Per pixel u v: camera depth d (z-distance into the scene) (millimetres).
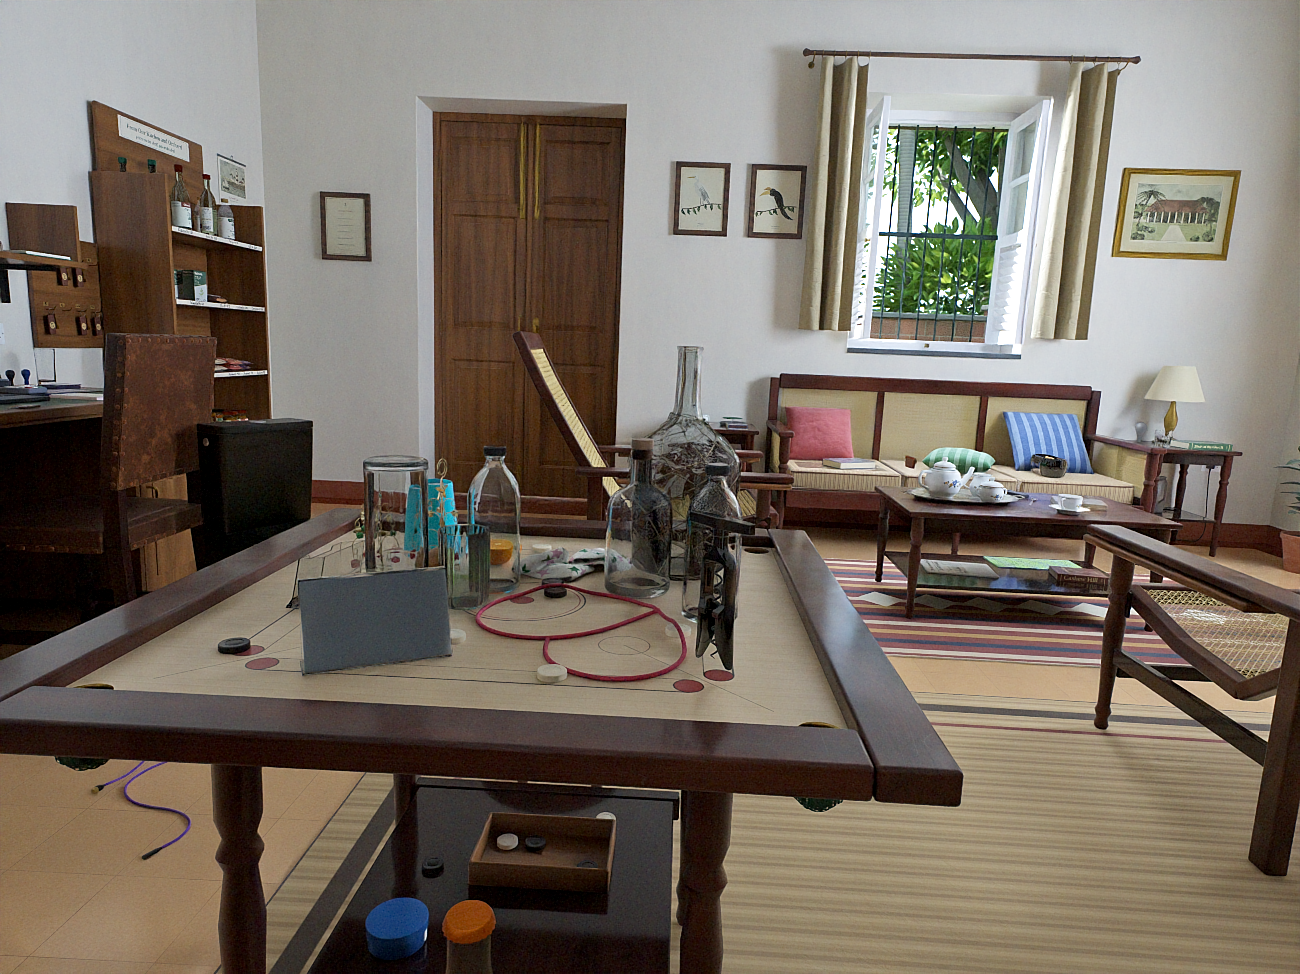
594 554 1284
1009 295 4839
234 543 2520
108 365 2185
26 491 2790
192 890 1506
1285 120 4555
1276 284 4698
